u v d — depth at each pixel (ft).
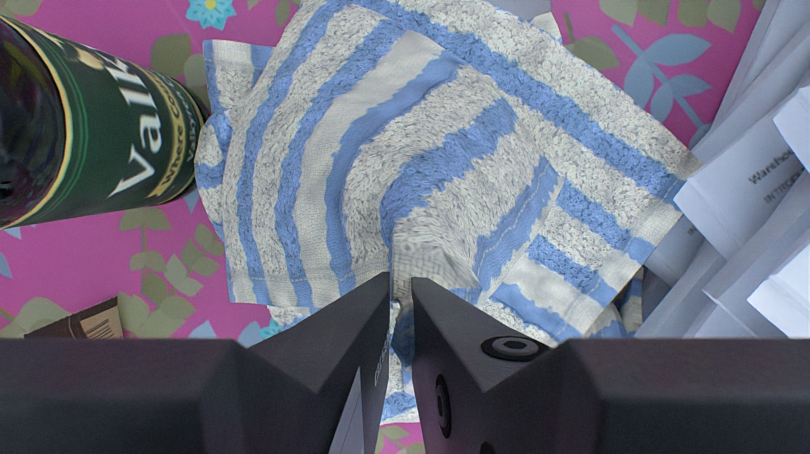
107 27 0.791
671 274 0.718
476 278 0.344
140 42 0.792
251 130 0.590
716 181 0.585
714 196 0.587
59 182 0.458
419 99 0.530
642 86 0.774
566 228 0.725
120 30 0.791
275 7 0.779
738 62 0.766
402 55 0.593
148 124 0.586
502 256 0.438
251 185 0.557
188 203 0.819
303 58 0.607
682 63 0.768
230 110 0.661
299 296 0.513
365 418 0.254
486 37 0.652
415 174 0.400
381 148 0.436
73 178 0.474
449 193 0.399
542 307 0.759
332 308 0.265
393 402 0.761
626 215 0.675
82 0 0.788
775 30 0.726
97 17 0.790
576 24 0.767
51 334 0.691
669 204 0.646
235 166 0.591
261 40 0.786
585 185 0.702
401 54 0.594
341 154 0.459
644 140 0.662
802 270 0.383
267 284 0.555
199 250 0.827
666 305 0.653
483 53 0.654
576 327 0.740
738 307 0.526
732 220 0.589
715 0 0.757
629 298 0.721
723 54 0.765
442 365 0.230
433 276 0.334
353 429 0.223
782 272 0.384
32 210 0.457
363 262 0.412
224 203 0.605
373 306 0.269
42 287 0.843
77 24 0.792
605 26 0.766
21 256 0.838
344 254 0.434
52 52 0.461
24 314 0.849
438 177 0.405
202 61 0.792
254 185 0.553
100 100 0.501
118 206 0.619
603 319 0.732
